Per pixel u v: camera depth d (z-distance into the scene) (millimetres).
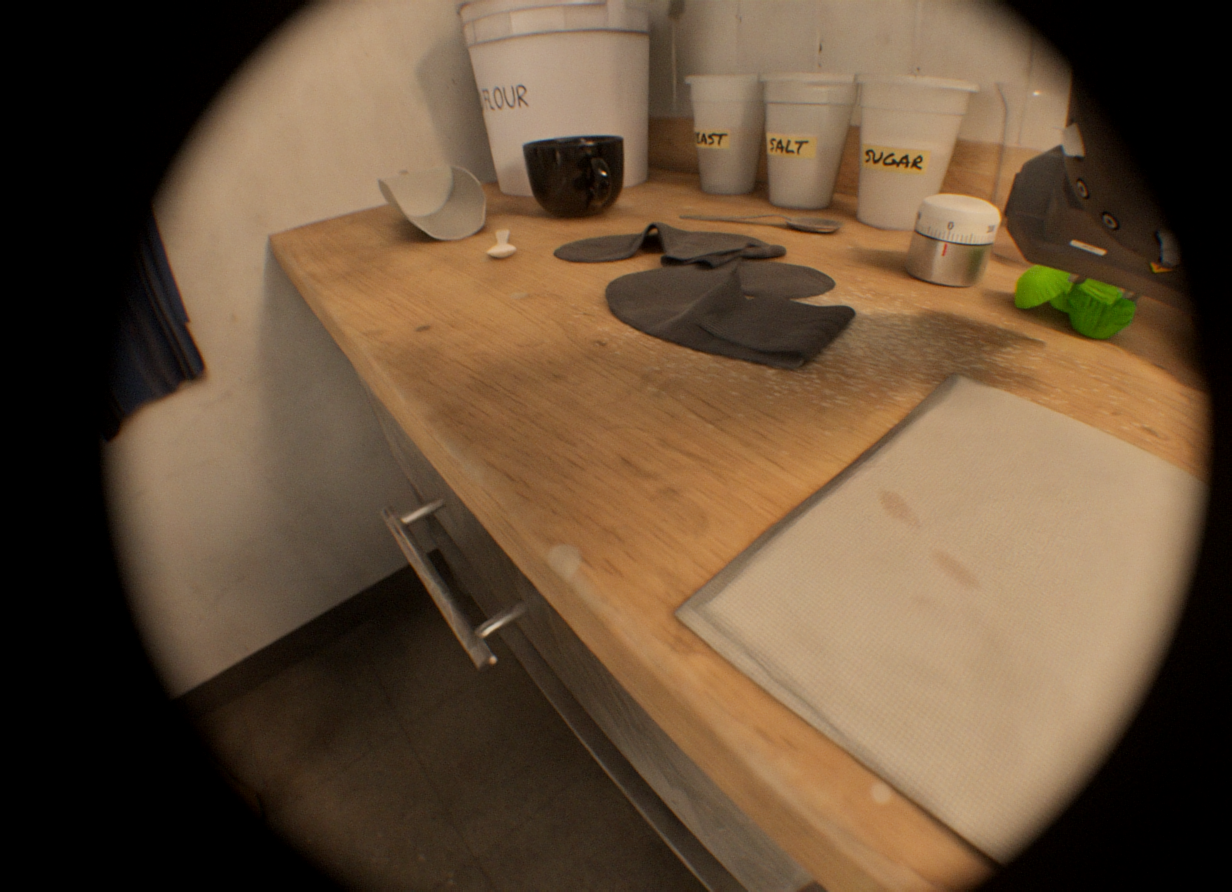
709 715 123
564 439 220
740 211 570
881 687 121
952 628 134
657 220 545
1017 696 116
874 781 106
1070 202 164
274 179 651
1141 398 231
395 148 752
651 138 854
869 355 273
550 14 548
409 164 779
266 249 686
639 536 172
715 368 267
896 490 180
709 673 131
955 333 294
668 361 275
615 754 681
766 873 187
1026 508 170
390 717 929
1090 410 223
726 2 654
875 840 96
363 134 709
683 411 234
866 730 113
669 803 262
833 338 283
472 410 242
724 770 129
